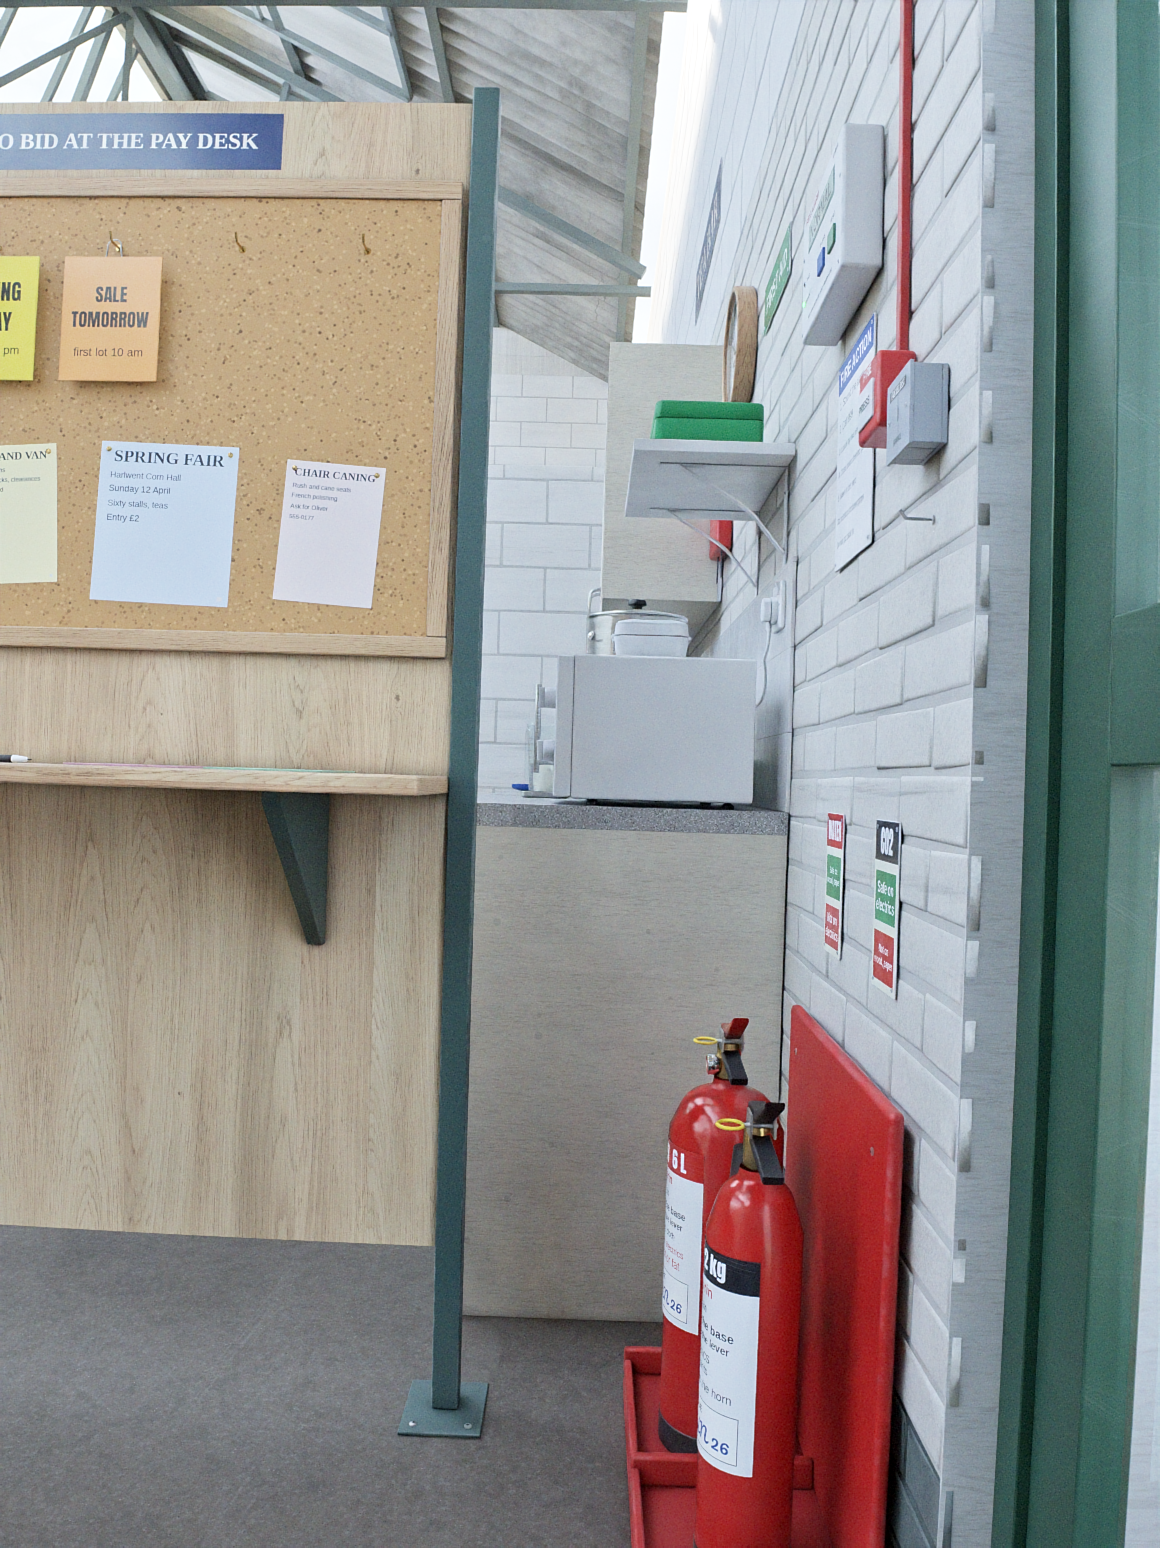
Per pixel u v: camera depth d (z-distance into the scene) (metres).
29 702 1.619
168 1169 1.613
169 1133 1.613
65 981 1.616
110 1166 1.614
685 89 5.018
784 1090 1.864
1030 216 0.999
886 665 1.300
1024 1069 0.970
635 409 3.005
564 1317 1.896
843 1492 1.231
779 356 2.158
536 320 9.137
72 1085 1.615
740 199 2.833
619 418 3.005
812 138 1.850
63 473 1.611
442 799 1.613
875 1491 1.114
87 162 1.623
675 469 2.045
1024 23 1.000
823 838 1.628
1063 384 0.948
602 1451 1.515
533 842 1.901
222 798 1.616
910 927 1.176
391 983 1.612
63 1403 1.573
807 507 1.834
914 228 1.227
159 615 1.608
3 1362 1.674
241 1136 1.612
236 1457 1.467
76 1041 1.615
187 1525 1.324
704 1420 1.217
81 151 1.623
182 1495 1.381
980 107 1.006
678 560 3.001
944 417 1.087
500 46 5.642
